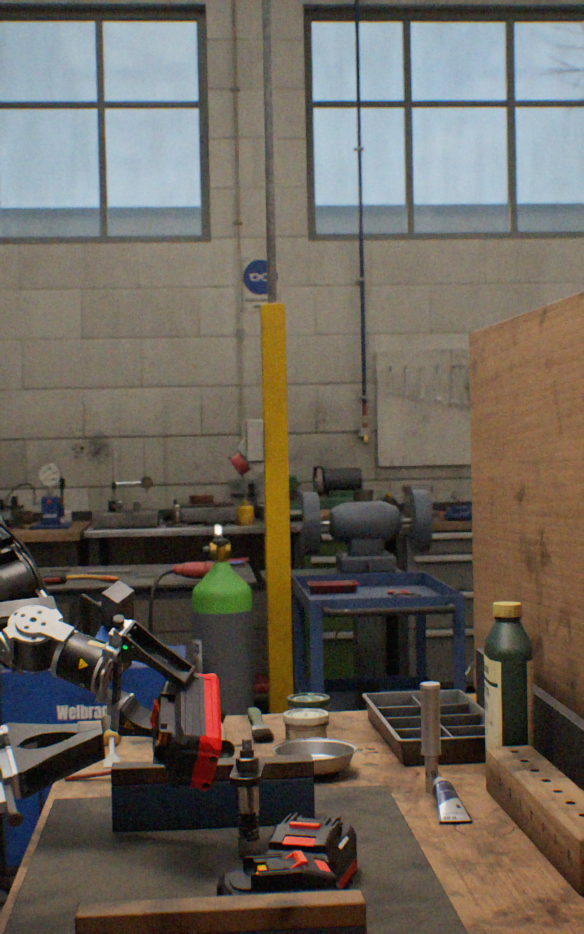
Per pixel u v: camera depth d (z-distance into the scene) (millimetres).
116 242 6541
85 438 6491
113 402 6493
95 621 5811
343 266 6559
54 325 6461
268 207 4217
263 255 6528
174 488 6528
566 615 1777
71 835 1485
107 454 6499
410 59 6628
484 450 2255
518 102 6679
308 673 5870
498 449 2151
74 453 6486
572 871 1312
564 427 1766
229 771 1499
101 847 1439
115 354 6487
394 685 4191
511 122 6676
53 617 1440
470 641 5921
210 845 1438
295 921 1046
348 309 6567
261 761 1434
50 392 6469
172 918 1038
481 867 1382
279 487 4219
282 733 2018
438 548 5898
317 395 6570
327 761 1723
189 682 1374
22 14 6474
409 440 6589
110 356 6486
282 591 4230
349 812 1552
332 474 6381
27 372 6458
